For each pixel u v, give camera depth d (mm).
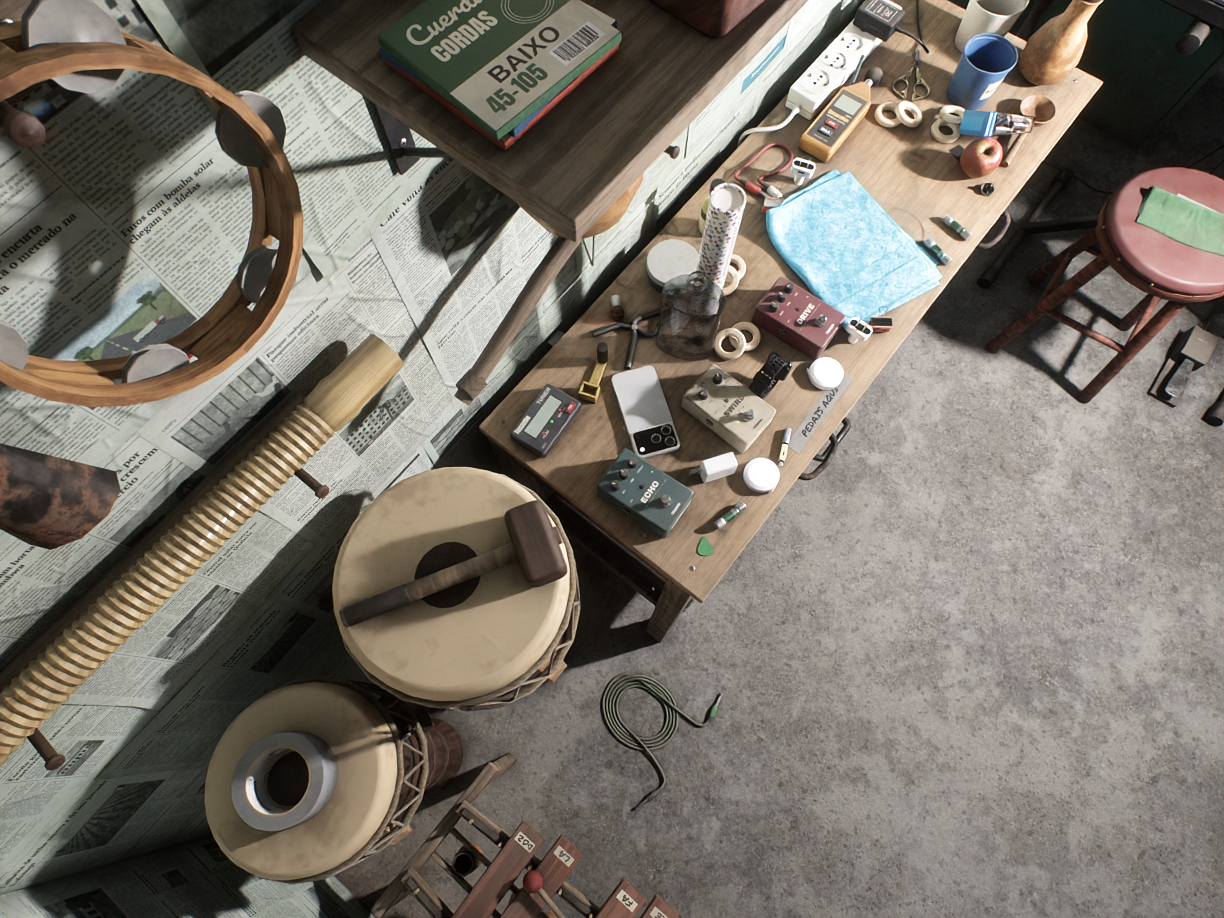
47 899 940
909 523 1829
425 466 1110
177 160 492
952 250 1213
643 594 1638
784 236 1213
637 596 1774
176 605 809
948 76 1330
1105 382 1843
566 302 1155
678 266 1162
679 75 480
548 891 1289
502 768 1497
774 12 497
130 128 455
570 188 452
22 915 892
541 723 1682
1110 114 2163
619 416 1121
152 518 688
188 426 652
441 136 472
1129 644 1734
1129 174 2162
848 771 1647
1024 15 2111
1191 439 1897
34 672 632
